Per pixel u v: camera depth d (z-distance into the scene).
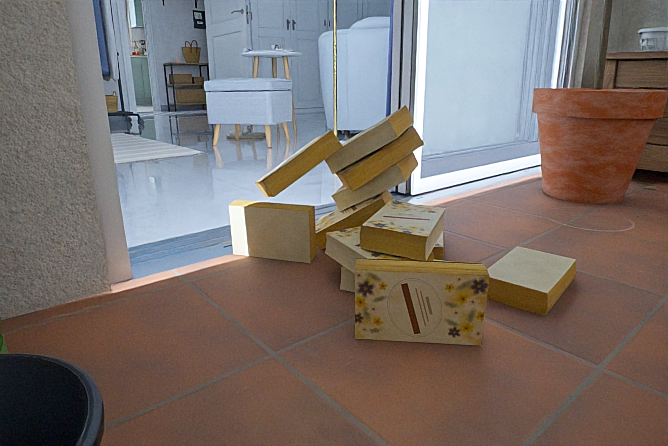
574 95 1.201
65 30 0.641
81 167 0.699
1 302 0.668
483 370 0.552
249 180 1.658
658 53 1.434
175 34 6.229
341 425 0.465
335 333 0.639
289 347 0.606
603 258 0.899
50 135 0.661
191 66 6.483
